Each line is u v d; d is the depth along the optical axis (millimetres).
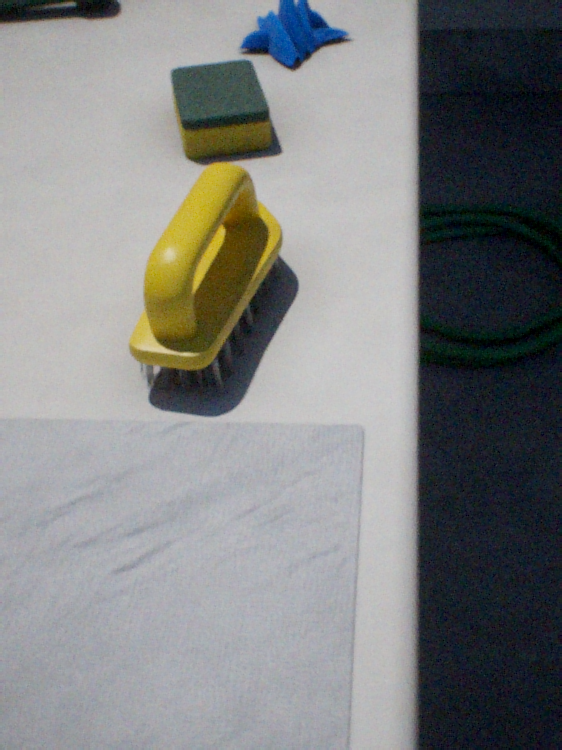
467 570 1492
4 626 519
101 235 774
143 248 758
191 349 612
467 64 2506
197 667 496
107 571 541
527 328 1841
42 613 524
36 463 602
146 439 612
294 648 501
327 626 509
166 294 598
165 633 511
